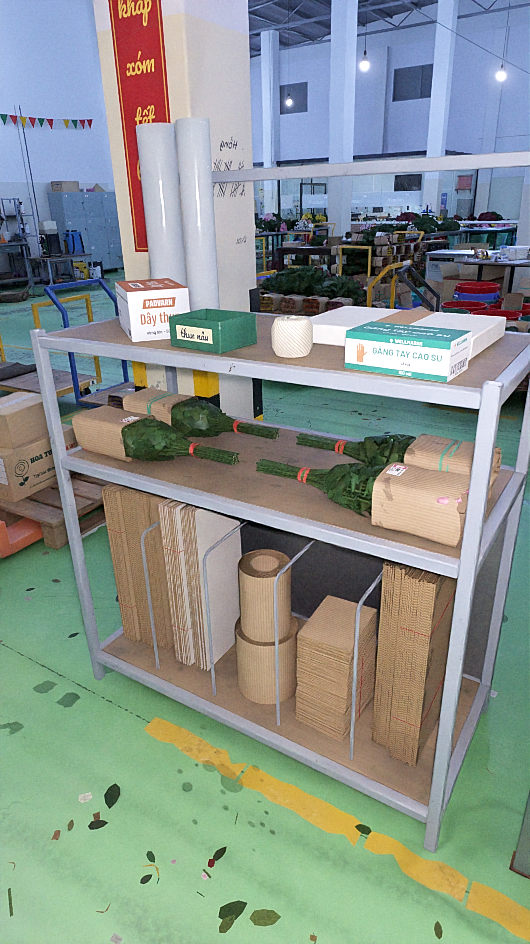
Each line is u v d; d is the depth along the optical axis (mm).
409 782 1555
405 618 1429
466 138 24942
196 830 1575
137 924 1374
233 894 1427
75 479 3277
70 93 13190
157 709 1955
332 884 1441
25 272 13122
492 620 1762
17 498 3043
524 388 4295
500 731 1835
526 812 1376
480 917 1366
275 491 1497
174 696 1867
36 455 3096
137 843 1547
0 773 1752
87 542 2941
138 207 2296
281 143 29161
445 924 1355
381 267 8570
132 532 1891
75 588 2589
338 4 14649
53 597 2534
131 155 2228
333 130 15785
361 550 1279
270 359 1286
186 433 1818
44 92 12664
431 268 8587
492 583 1734
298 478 1430
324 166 1540
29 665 2161
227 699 1832
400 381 1103
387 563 1440
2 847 1549
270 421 4477
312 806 1626
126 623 2079
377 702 1617
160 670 1955
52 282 11135
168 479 1581
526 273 9129
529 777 1689
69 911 1404
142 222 2312
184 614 1884
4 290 12196
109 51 2120
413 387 1084
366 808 1617
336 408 4709
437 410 4593
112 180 20146
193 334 1377
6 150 12209
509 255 7272
